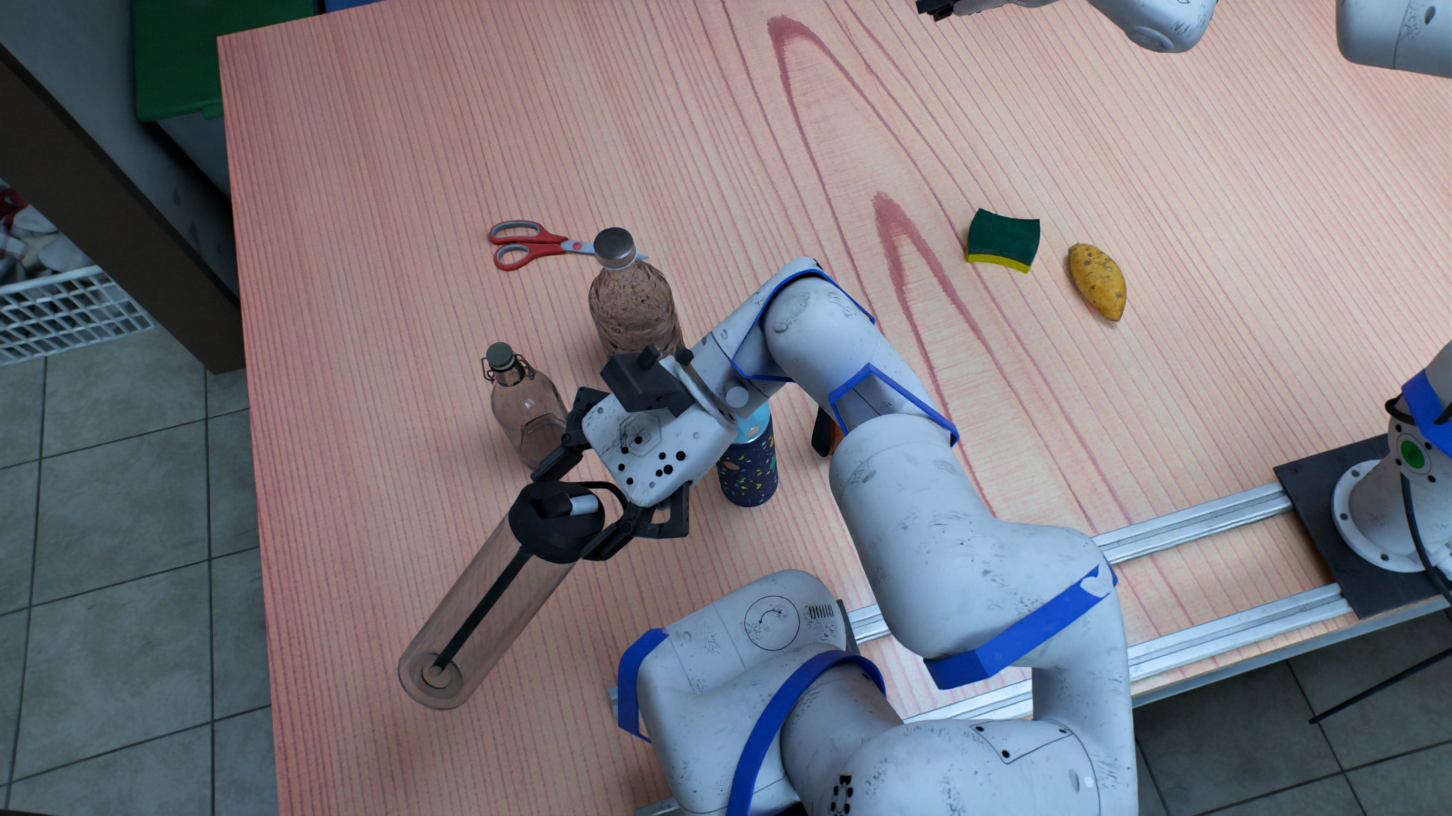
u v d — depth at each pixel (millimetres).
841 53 1607
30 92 1610
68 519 2139
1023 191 1480
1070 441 1304
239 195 1509
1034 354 1361
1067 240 1441
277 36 1647
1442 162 1483
